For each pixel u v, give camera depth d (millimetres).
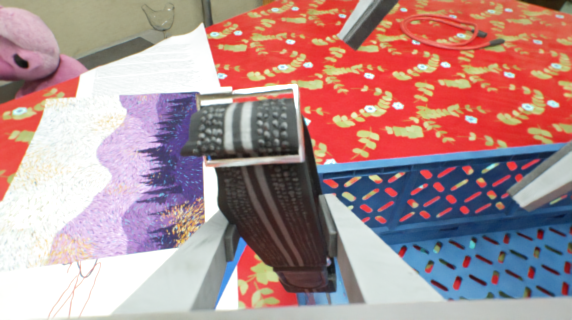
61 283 339
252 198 89
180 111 533
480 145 510
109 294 333
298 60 661
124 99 541
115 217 393
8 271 346
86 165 447
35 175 433
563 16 855
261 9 819
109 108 529
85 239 372
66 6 1148
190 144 73
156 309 62
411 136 518
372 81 620
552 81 642
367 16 123
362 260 76
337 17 806
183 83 589
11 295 330
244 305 332
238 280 350
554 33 786
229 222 102
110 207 403
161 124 509
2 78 778
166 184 430
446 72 651
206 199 417
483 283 359
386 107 567
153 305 63
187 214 400
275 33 736
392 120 543
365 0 124
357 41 129
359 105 568
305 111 550
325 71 637
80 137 484
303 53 681
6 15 697
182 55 654
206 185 432
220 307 330
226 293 339
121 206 404
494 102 588
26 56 749
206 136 72
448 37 754
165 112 530
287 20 783
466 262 375
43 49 765
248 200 90
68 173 437
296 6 840
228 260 97
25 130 492
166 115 524
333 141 503
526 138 525
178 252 84
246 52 674
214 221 104
